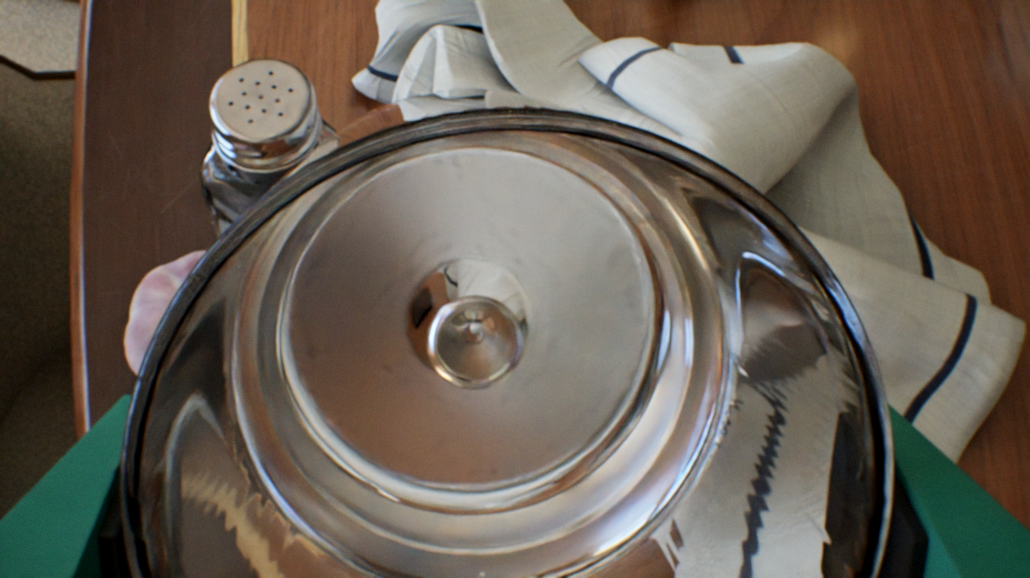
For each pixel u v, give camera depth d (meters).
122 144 0.655
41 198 0.796
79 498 0.164
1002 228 0.638
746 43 0.685
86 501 0.163
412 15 0.621
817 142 0.637
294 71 0.549
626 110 0.577
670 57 0.577
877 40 0.687
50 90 0.780
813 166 0.633
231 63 0.677
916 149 0.657
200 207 0.640
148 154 0.653
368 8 0.693
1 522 0.158
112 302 0.617
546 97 0.585
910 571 0.164
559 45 0.605
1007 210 0.642
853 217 0.629
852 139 0.647
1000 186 0.648
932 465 0.176
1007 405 0.597
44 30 0.868
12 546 0.153
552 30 0.610
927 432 0.587
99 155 0.653
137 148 0.654
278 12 0.691
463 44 0.602
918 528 0.165
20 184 0.784
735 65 0.574
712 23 0.690
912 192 0.646
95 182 0.646
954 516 0.164
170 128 0.660
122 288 0.620
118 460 0.173
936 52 0.684
